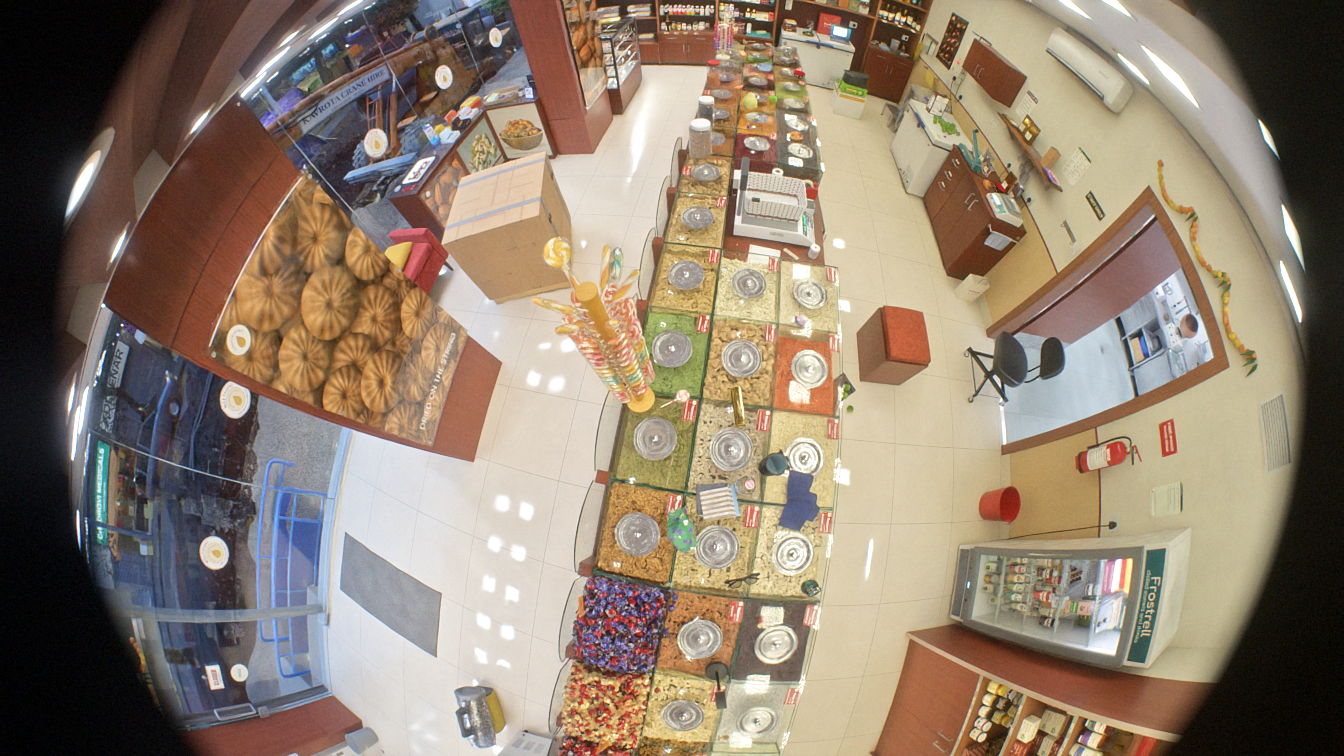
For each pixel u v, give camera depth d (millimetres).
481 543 2086
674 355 1636
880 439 2297
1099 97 715
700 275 1795
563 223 2716
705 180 2084
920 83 3440
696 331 1671
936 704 1066
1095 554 696
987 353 2512
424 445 1771
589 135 3380
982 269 2583
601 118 3561
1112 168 897
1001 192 2093
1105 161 944
